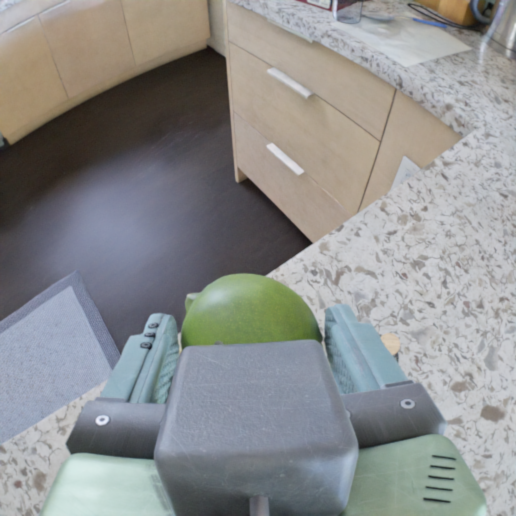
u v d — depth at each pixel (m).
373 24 0.675
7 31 1.279
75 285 1.367
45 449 0.270
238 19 0.901
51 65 1.635
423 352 0.317
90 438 0.075
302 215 1.275
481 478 0.245
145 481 0.063
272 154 1.213
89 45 1.701
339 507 0.051
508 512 0.219
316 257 0.372
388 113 0.688
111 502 0.056
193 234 1.484
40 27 1.412
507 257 0.367
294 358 0.072
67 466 0.064
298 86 0.869
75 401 0.297
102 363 1.206
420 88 0.549
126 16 1.700
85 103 2.018
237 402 0.059
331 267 0.366
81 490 0.058
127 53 1.906
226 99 1.948
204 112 1.890
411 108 0.626
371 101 0.707
